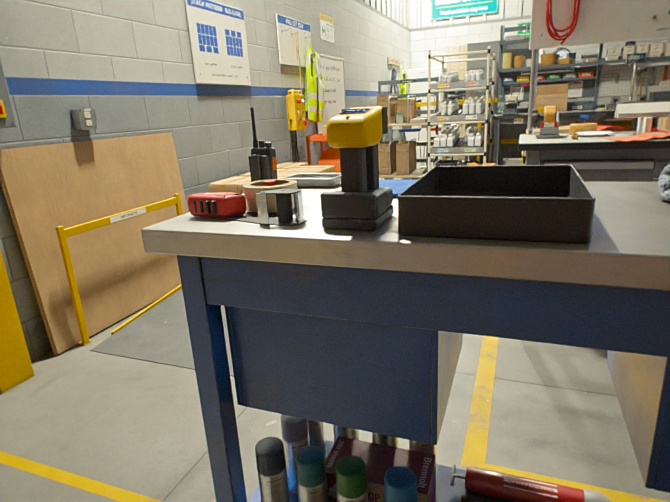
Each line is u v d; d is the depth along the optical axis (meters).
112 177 2.597
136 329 2.483
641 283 0.565
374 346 0.831
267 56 4.136
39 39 2.196
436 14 8.805
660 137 1.796
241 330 0.930
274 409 0.959
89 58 2.453
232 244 0.766
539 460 1.461
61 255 2.305
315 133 5.187
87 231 2.444
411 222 0.678
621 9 2.079
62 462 1.570
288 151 4.609
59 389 2.001
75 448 1.634
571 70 5.801
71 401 1.910
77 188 2.393
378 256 0.679
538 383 1.853
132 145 2.732
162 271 2.942
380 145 6.553
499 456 1.487
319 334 0.865
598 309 0.634
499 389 1.829
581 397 1.753
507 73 6.247
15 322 2.027
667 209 0.756
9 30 2.067
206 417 0.966
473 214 0.643
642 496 1.310
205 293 0.879
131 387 1.986
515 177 0.915
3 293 1.973
